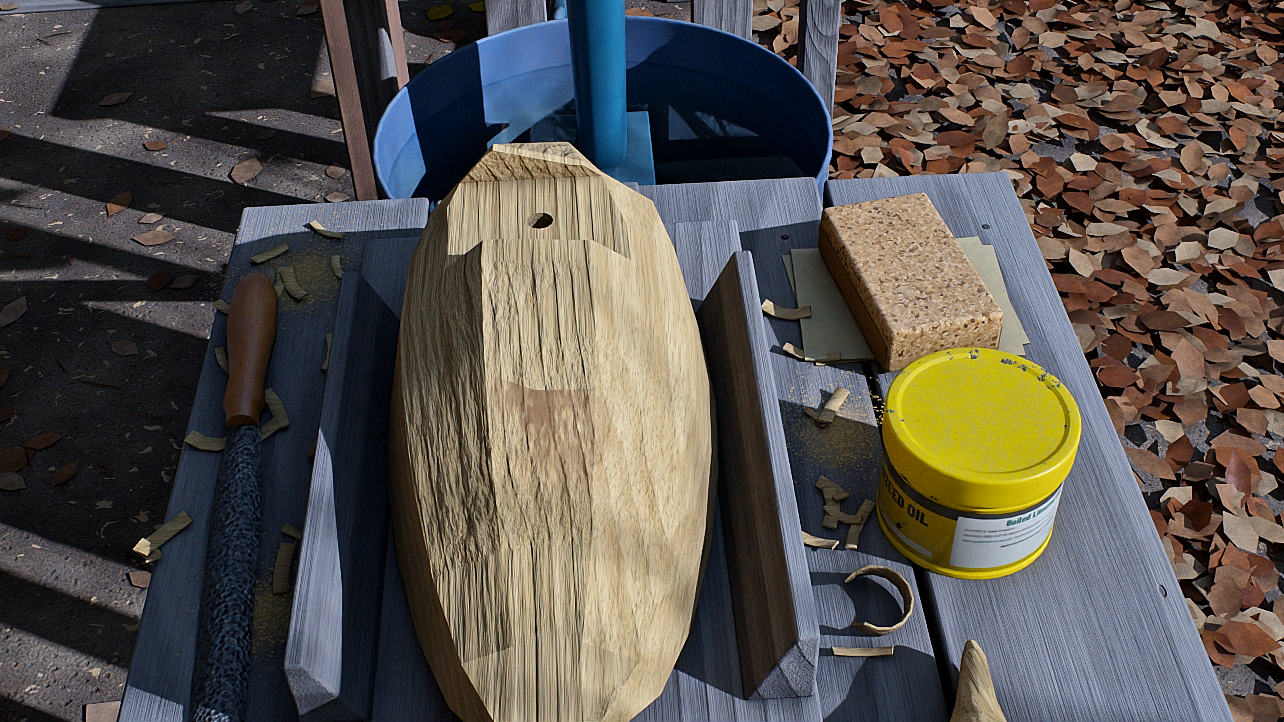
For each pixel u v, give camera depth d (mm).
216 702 593
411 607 593
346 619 581
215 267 2116
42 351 1986
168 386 1927
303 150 2338
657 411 591
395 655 594
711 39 1375
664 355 609
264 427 718
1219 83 2701
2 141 2385
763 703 572
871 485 683
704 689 578
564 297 604
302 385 744
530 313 600
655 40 1401
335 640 568
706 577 620
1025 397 632
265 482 694
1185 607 625
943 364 649
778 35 2552
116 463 1822
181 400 1906
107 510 1763
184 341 1994
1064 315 771
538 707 500
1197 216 2377
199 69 2538
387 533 640
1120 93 2622
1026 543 631
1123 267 2219
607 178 687
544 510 554
